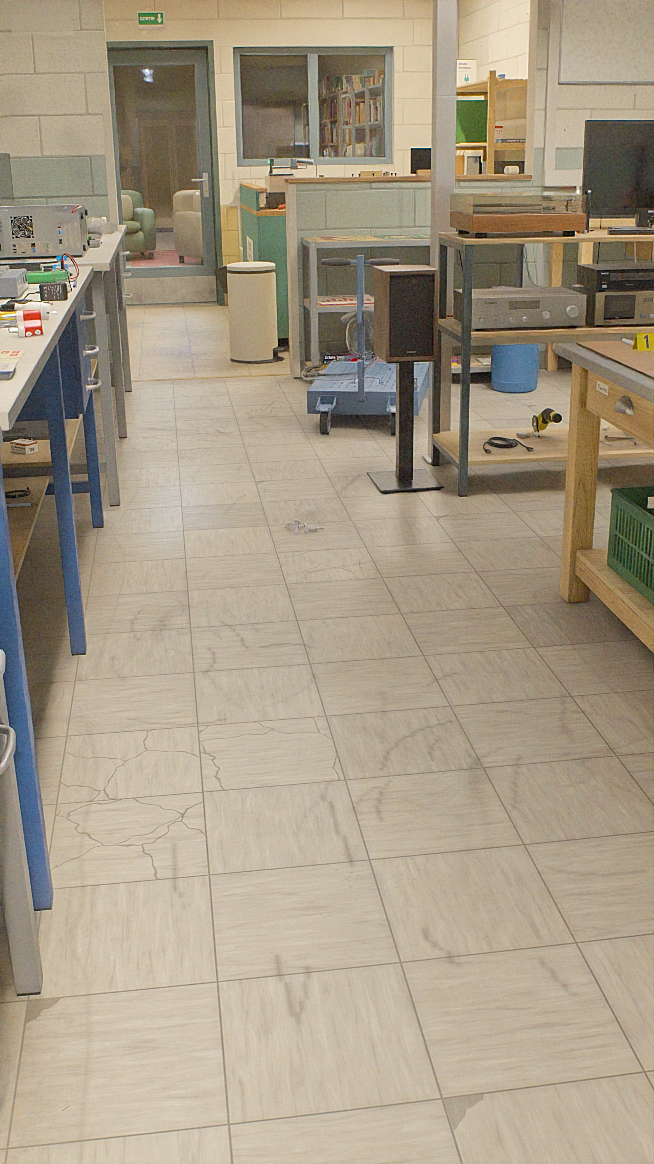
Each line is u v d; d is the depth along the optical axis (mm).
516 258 6700
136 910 2031
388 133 9859
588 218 4299
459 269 6680
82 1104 1609
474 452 4494
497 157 8734
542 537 3947
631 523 2999
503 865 2143
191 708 2772
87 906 2043
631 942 1926
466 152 9603
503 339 4688
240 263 7188
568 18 6271
